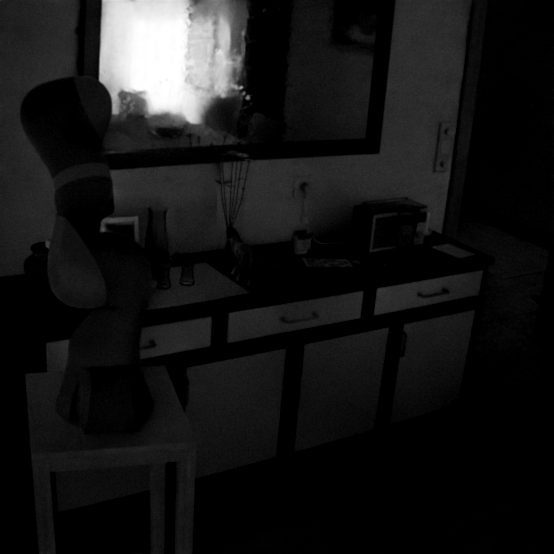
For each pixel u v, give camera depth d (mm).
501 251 6036
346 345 2948
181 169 2874
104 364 1871
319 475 3155
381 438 3448
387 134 3314
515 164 6544
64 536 2650
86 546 2630
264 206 3113
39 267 2499
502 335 4573
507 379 4052
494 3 6479
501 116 6603
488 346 4418
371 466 3239
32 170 2584
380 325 3012
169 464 2705
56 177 1873
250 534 2777
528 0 6170
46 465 1790
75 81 1910
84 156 1867
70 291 1782
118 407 1864
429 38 3265
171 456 1883
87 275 1781
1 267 2635
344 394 3027
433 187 3549
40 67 2484
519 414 3716
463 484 3151
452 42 3337
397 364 3133
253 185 3056
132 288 1849
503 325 4711
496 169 6731
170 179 2864
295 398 2908
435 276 3082
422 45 3258
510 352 4363
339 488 3080
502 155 6653
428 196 3551
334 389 2990
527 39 6244
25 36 2424
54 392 2039
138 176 2795
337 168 3237
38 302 2452
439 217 3629
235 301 2605
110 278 1802
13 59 2429
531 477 3218
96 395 1836
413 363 3174
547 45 6083
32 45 2446
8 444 2860
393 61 3207
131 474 2630
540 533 2864
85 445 1826
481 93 6758
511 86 6463
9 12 2371
